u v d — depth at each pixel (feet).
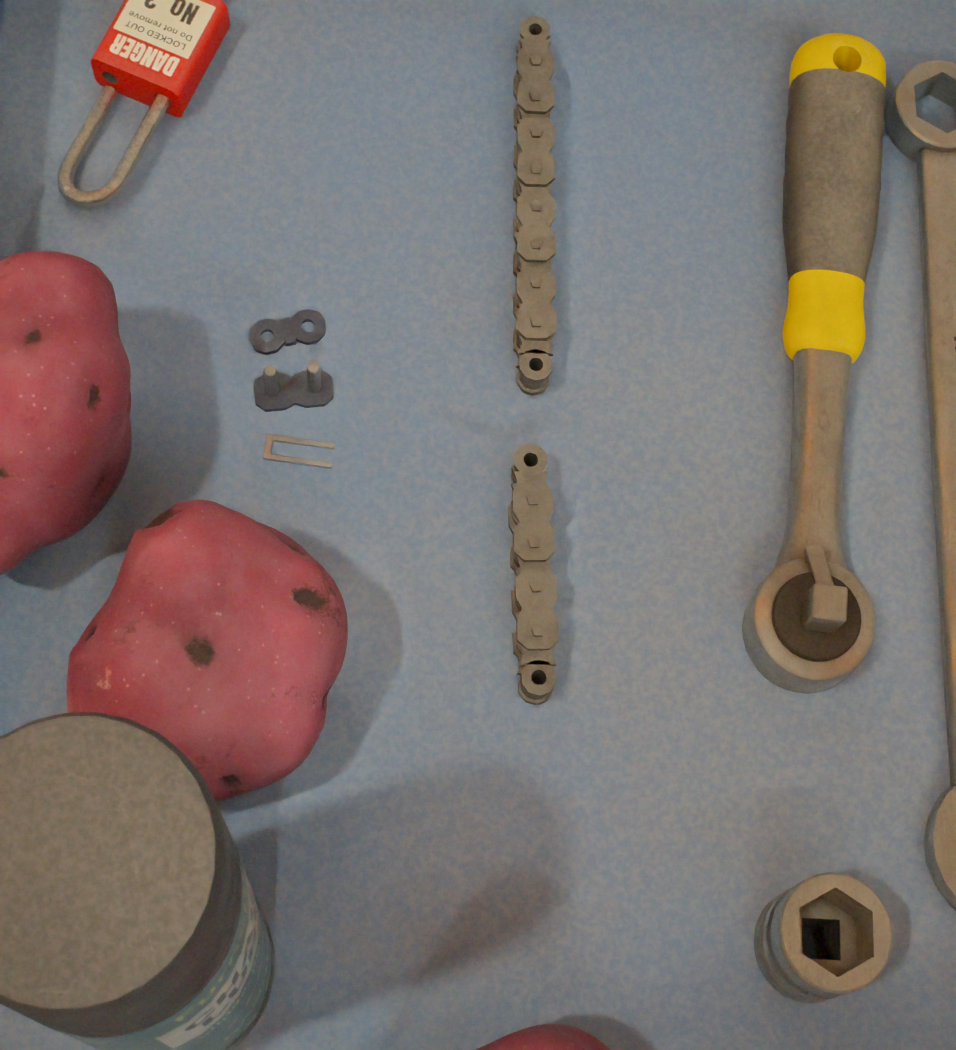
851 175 2.150
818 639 1.963
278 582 1.795
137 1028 1.299
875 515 2.107
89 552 2.021
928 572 2.087
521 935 1.911
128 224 2.165
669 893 1.938
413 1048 1.864
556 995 1.893
